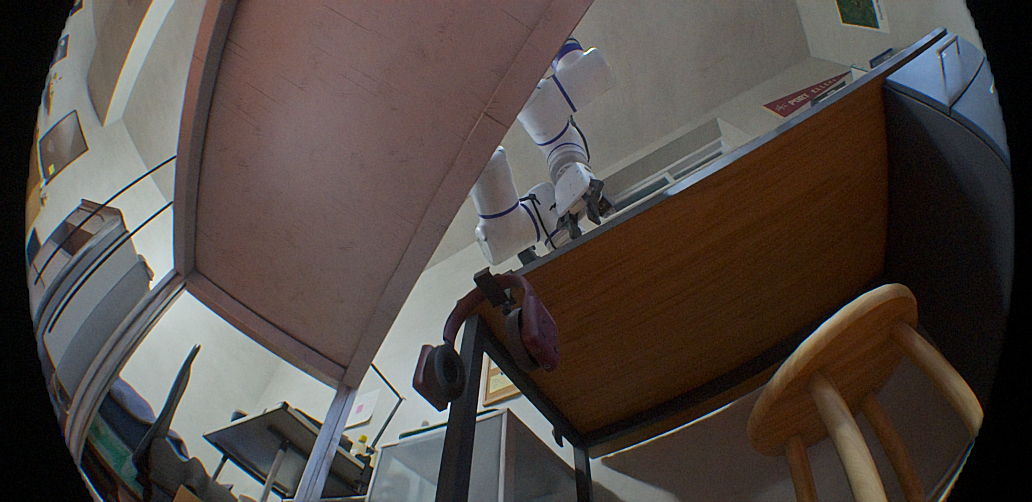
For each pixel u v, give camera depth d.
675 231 0.564
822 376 0.304
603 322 0.654
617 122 2.154
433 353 0.449
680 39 1.898
